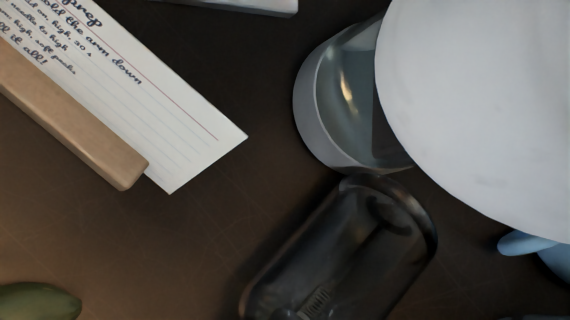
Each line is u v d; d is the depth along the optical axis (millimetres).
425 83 132
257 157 597
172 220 576
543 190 127
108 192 566
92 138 545
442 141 135
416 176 629
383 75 144
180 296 573
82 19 483
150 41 584
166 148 533
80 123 543
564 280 630
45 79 540
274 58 607
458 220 635
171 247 574
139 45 474
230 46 599
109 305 560
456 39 123
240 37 602
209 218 583
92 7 471
